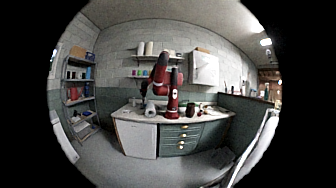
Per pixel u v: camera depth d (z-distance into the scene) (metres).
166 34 1.231
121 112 0.809
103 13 0.477
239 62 1.403
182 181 0.405
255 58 1.090
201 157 0.850
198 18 0.962
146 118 0.771
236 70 1.416
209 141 0.897
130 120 0.726
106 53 1.182
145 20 1.149
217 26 0.979
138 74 1.118
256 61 1.188
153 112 0.836
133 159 0.791
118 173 0.390
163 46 1.259
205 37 1.276
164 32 1.223
